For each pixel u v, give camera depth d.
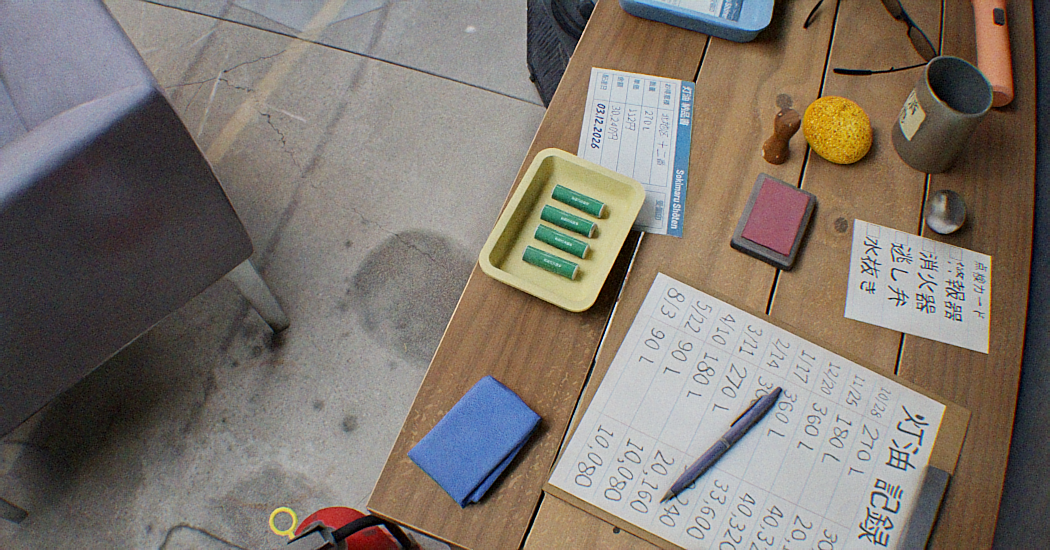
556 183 0.787
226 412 1.501
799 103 0.832
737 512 0.644
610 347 0.717
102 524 1.401
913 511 0.628
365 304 1.596
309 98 1.826
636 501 0.652
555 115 0.828
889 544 0.625
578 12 1.527
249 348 1.559
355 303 1.598
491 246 0.732
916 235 0.758
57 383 1.180
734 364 0.702
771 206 0.758
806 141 0.810
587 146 0.809
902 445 0.663
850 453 0.662
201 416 1.498
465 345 0.721
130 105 0.929
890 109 0.828
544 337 0.722
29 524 1.396
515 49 1.874
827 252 0.753
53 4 1.022
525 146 1.752
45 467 1.449
